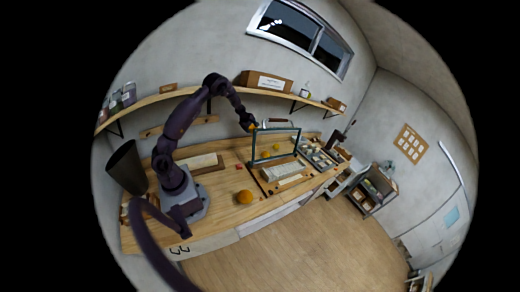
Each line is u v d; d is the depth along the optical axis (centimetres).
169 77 21.1
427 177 81.3
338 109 100.8
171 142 20.5
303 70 65.4
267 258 95.0
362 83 113.7
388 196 152.6
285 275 83.2
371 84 121.8
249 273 75.9
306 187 75.6
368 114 152.0
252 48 36.1
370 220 173.2
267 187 63.5
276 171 72.0
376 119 143.2
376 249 121.9
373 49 54.0
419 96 57.1
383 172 137.0
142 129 25.2
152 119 28.3
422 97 52.6
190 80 31.8
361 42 47.0
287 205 103.6
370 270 89.6
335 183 177.7
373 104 136.9
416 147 94.0
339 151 158.6
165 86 18.7
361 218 172.4
